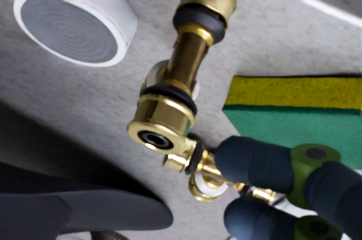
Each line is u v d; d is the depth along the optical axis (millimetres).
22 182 466
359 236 160
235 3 299
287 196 187
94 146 526
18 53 423
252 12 305
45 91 462
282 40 317
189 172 437
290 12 296
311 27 300
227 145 191
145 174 544
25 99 487
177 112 265
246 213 189
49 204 553
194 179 467
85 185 504
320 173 174
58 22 335
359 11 288
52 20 335
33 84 458
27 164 628
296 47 318
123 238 750
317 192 172
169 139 270
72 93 450
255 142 190
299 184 180
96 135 503
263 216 188
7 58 435
